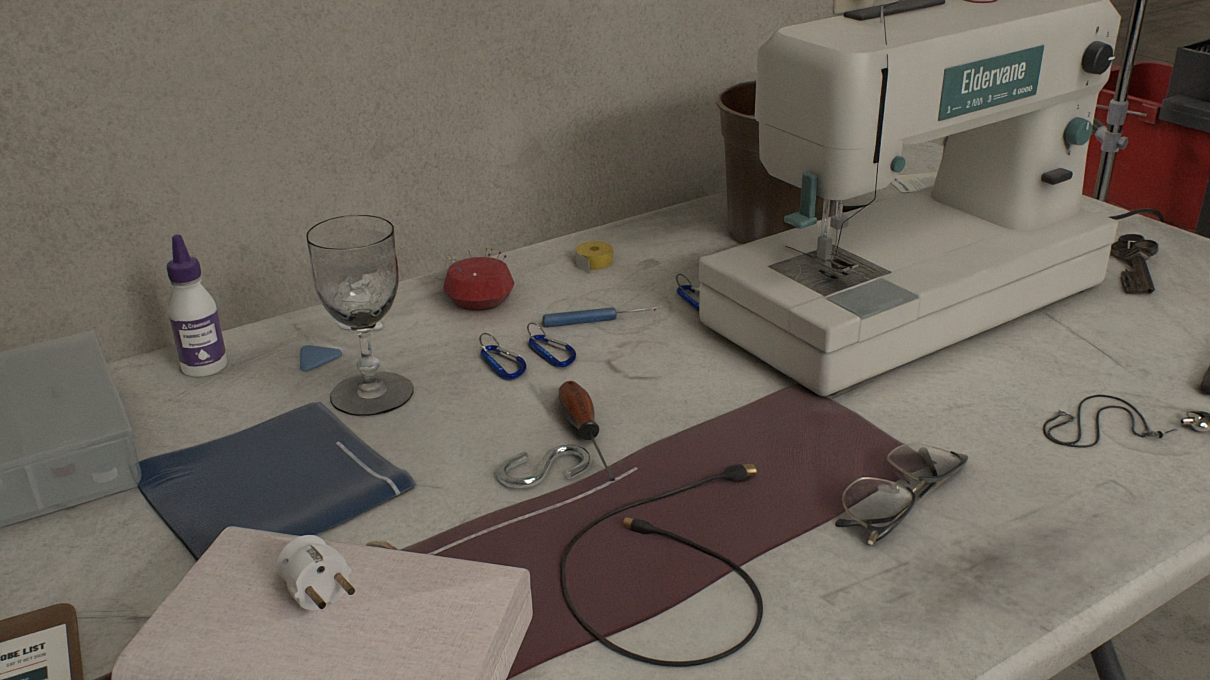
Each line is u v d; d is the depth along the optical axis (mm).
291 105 1145
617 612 778
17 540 860
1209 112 2757
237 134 1126
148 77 1058
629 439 963
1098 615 773
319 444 958
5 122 1007
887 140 962
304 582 680
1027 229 1137
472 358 1089
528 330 1103
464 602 697
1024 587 794
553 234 1392
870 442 952
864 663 733
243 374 1071
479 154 1289
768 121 1007
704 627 765
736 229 1307
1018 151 1114
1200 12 5303
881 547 834
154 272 1135
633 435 969
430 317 1165
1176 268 1233
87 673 738
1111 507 870
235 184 1145
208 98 1096
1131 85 3214
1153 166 2958
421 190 1266
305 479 914
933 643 748
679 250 1298
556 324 1140
